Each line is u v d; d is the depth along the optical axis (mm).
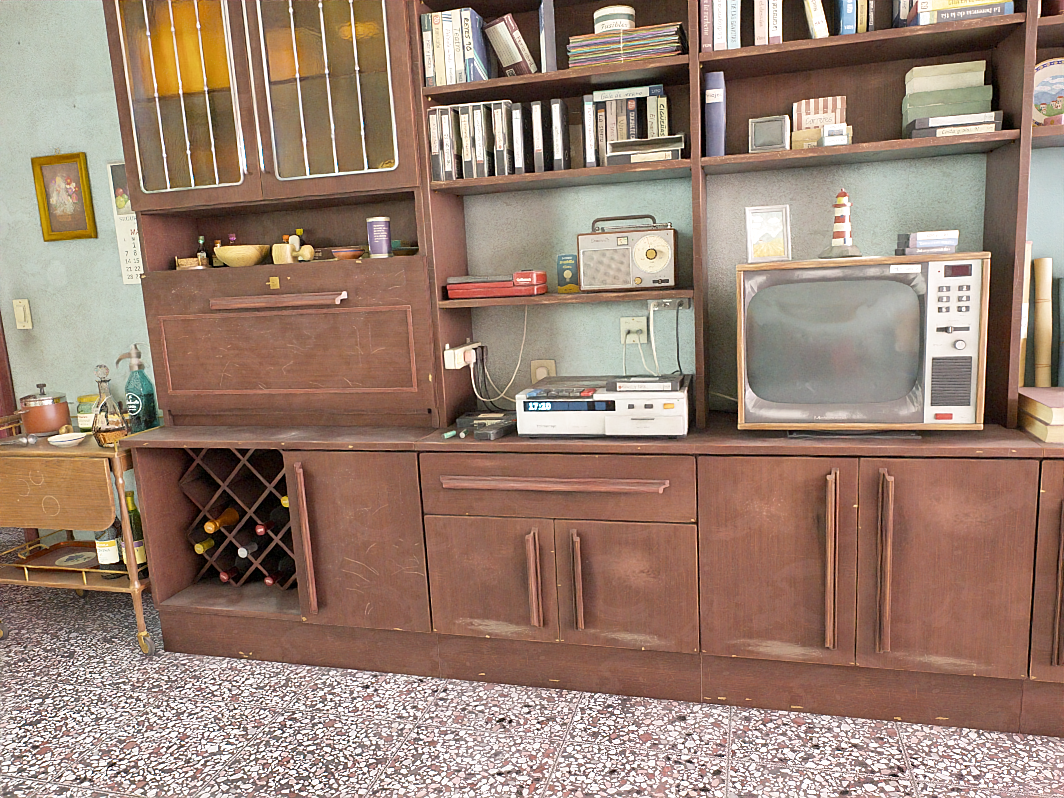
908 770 1785
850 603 1910
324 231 2580
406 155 2169
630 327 2379
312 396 2384
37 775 1948
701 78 2063
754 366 1913
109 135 2756
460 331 2417
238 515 2587
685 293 2057
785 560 1934
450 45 2126
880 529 1849
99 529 2466
